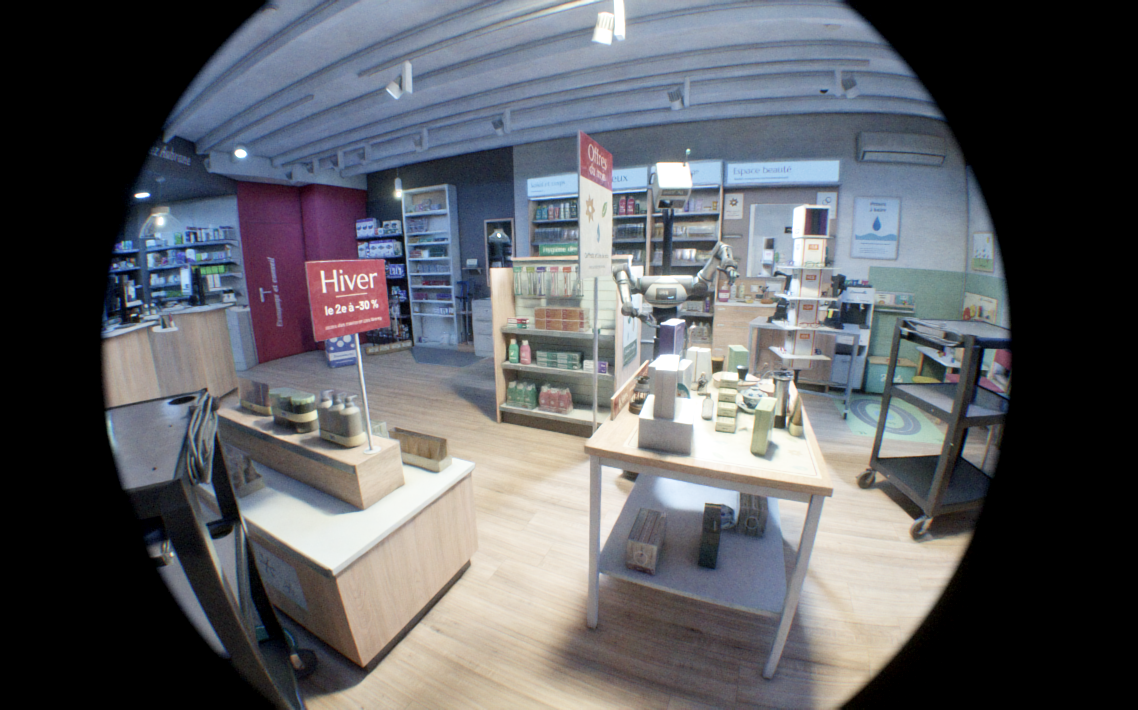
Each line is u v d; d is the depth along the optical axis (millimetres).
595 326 1278
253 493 1387
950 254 3458
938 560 1526
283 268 5688
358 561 1137
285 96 2983
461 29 2209
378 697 1119
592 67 3012
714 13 2113
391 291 6699
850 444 2786
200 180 4016
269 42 2147
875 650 1161
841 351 4105
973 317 3229
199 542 526
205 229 4673
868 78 2653
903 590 1414
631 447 1218
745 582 1270
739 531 1521
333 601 1110
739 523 1514
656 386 1175
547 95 3272
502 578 1677
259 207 5233
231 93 2823
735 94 3169
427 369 5073
